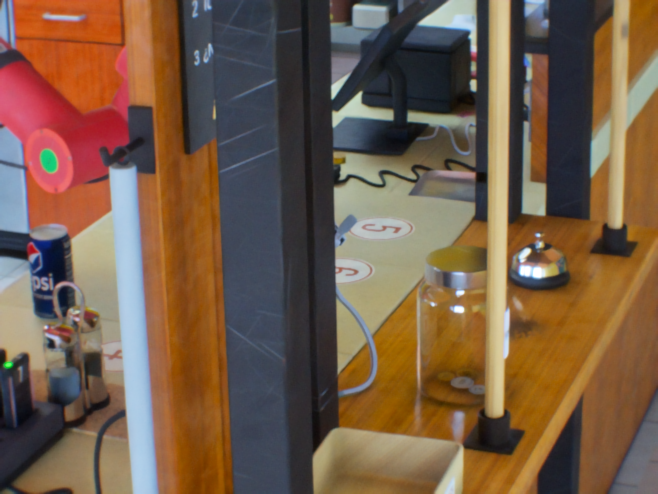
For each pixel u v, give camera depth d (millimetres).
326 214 1878
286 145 1494
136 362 1536
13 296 2417
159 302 1566
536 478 3127
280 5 1446
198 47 1554
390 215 2691
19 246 5220
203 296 1640
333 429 1889
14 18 4956
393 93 3204
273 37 1445
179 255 1580
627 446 4016
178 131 1548
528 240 2578
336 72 7162
